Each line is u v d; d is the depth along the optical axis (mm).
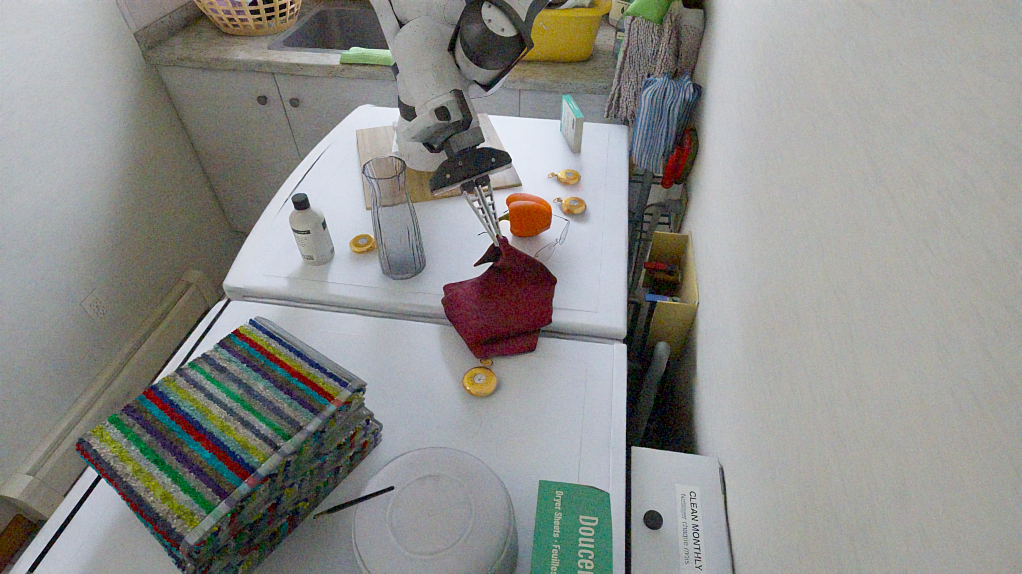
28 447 1561
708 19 1161
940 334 328
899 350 367
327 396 634
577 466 706
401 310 911
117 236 1784
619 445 720
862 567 382
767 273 635
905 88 394
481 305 873
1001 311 283
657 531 661
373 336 863
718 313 828
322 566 620
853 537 397
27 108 1456
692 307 968
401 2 934
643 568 631
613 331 869
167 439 595
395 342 854
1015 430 267
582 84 1635
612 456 709
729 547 653
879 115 425
